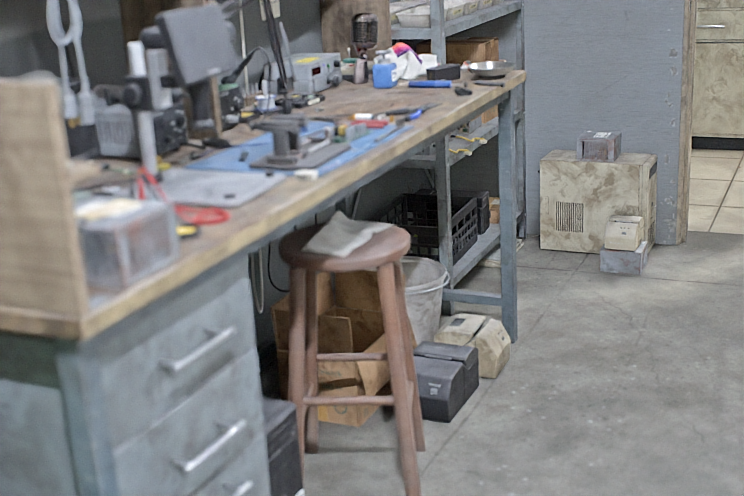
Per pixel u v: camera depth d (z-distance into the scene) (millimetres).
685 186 4049
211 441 1728
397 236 2350
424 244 3547
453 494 2459
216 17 1862
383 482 2528
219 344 1727
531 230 4325
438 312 3191
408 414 2337
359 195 3705
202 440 1703
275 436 2062
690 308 3467
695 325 3330
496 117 3979
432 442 2702
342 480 2548
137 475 1548
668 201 4052
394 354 2305
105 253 1428
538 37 4063
